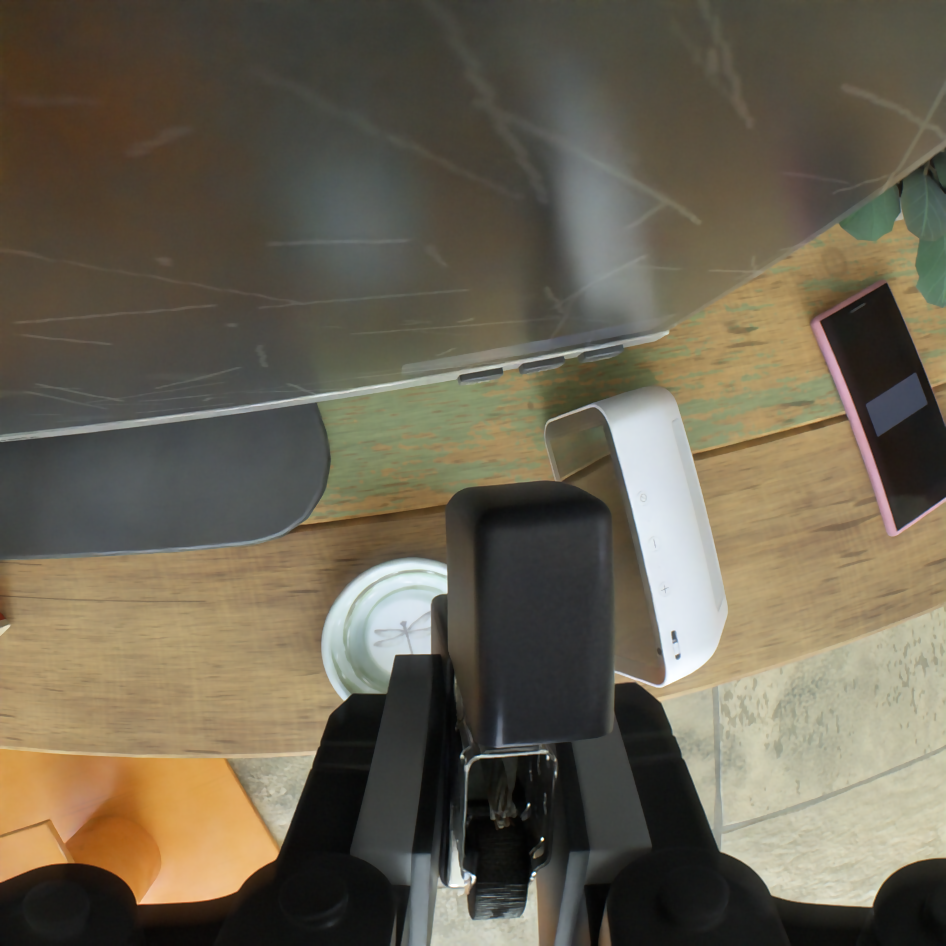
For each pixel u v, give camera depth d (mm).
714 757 659
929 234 252
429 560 349
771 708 652
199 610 396
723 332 353
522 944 651
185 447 408
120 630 404
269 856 772
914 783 535
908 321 313
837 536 299
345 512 390
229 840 792
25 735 399
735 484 328
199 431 409
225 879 775
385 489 387
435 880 52
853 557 292
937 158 251
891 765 559
